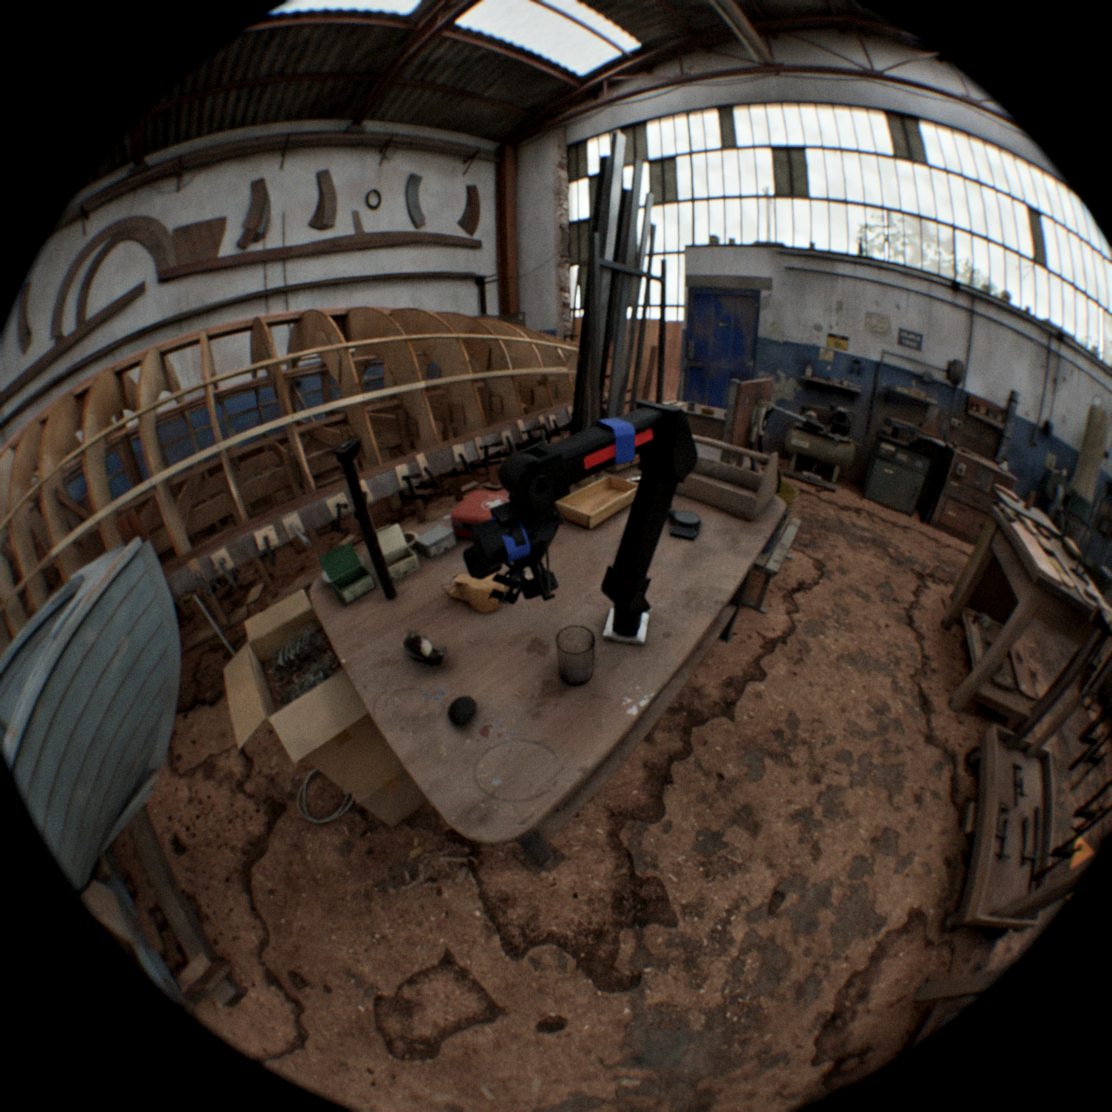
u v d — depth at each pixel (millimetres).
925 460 2455
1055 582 522
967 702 1011
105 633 368
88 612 311
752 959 482
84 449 554
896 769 906
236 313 2719
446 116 2854
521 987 474
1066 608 488
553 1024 362
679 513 1100
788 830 844
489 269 5319
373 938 532
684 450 526
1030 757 485
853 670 1391
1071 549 612
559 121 3172
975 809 556
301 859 697
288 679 755
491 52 1568
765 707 1306
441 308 5043
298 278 3157
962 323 1811
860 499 3069
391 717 543
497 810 419
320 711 636
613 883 780
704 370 4327
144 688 502
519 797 439
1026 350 1287
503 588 803
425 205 3886
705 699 1373
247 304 2782
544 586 557
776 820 888
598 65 2081
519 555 460
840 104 1178
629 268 1794
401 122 2645
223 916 339
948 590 1755
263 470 2611
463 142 3555
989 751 635
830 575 2054
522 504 429
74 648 240
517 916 683
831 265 2585
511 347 3018
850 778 946
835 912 529
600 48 1677
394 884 719
